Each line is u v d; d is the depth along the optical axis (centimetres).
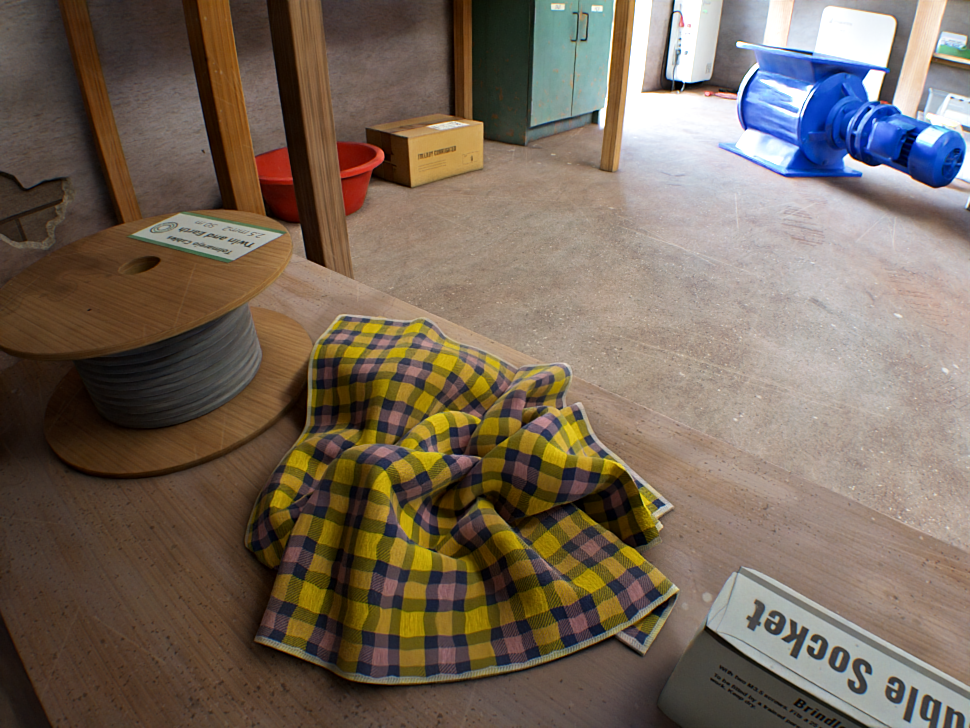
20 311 35.9
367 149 145.8
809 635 20.0
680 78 333.0
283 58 60.0
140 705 25.0
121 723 24.1
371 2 156.4
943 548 32.9
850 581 31.5
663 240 127.2
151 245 45.2
